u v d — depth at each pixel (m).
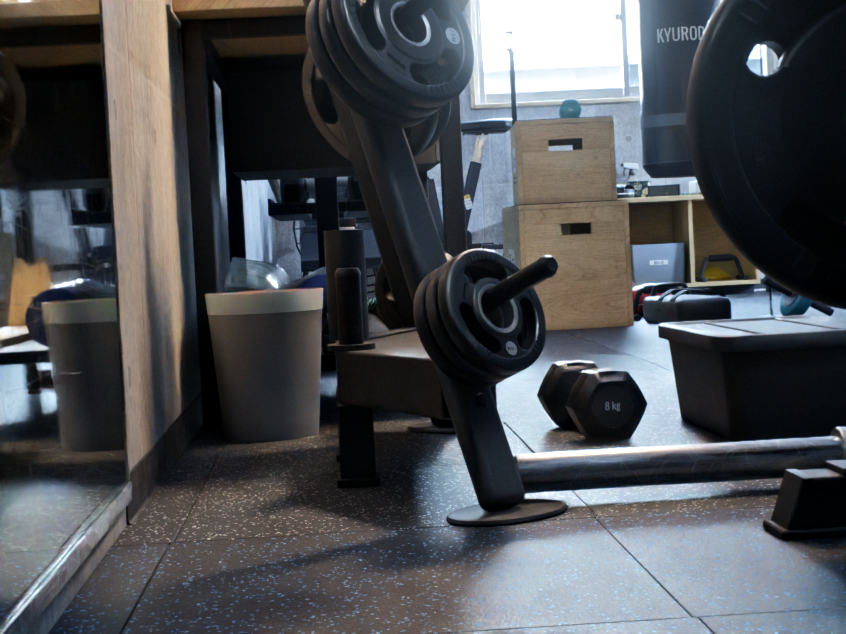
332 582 1.565
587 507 1.921
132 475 2.020
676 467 1.965
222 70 3.516
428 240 1.969
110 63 2.031
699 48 1.753
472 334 1.839
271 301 2.710
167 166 2.693
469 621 1.377
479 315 1.860
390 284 2.687
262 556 1.716
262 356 2.720
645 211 8.046
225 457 2.559
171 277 2.663
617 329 5.416
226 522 1.943
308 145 3.515
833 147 1.749
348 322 2.175
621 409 2.501
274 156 3.512
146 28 2.478
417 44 1.957
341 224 5.314
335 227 4.157
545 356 4.364
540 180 5.570
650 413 2.877
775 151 1.746
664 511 1.868
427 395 1.959
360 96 1.940
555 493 2.038
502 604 1.435
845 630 1.284
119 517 1.898
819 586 1.443
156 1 2.653
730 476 1.976
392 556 1.680
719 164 1.740
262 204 6.526
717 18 1.742
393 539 1.777
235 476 2.337
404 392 2.014
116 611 1.485
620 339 4.903
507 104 7.978
